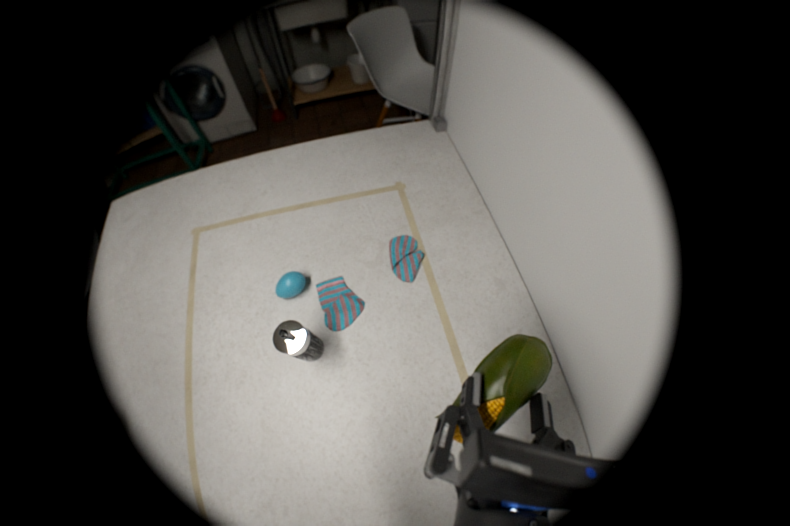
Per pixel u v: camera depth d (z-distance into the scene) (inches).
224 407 21.63
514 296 24.92
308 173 32.37
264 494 18.78
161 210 31.25
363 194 30.62
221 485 18.97
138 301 26.06
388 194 30.50
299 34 75.10
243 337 24.18
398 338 23.70
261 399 21.89
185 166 75.36
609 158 13.25
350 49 83.86
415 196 30.25
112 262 28.38
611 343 16.02
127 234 30.02
